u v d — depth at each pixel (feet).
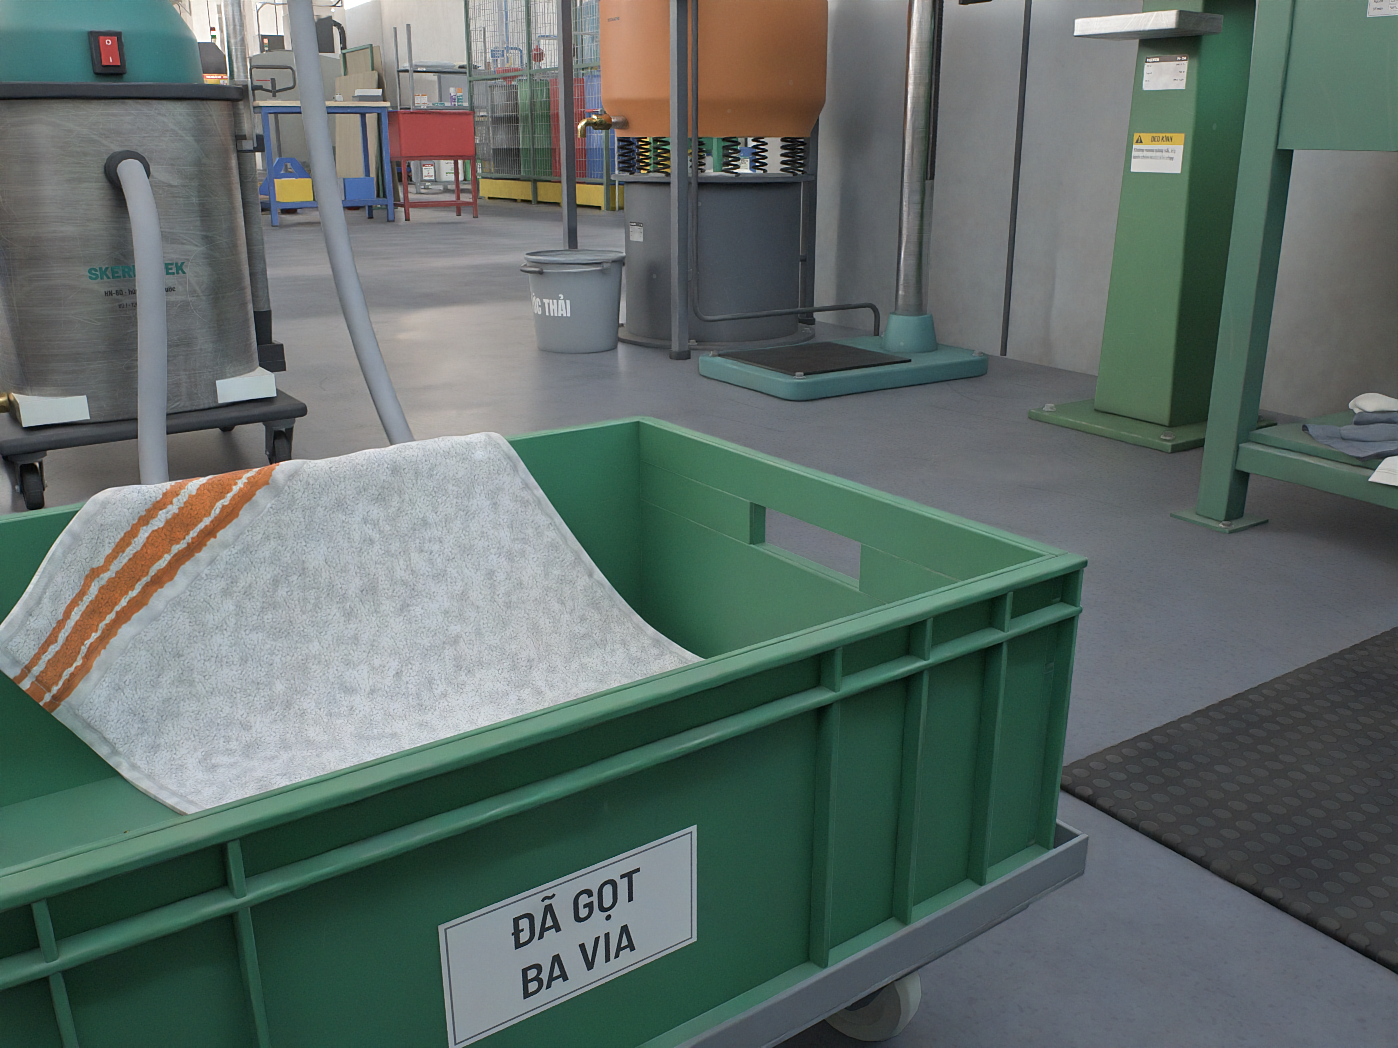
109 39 5.486
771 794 1.747
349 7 81.649
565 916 1.567
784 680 1.703
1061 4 8.960
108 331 5.795
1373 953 2.602
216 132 5.935
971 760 2.025
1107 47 8.687
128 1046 1.248
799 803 1.789
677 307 9.802
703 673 1.573
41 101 5.393
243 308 6.286
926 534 2.250
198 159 5.859
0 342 5.859
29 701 2.306
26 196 5.501
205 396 6.150
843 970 1.841
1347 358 7.574
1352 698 3.808
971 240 10.159
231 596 2.477
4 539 2.208
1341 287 7.527
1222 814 3.149
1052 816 2.162
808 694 1.713
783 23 9.668
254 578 2.497
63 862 1.149
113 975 1.219
